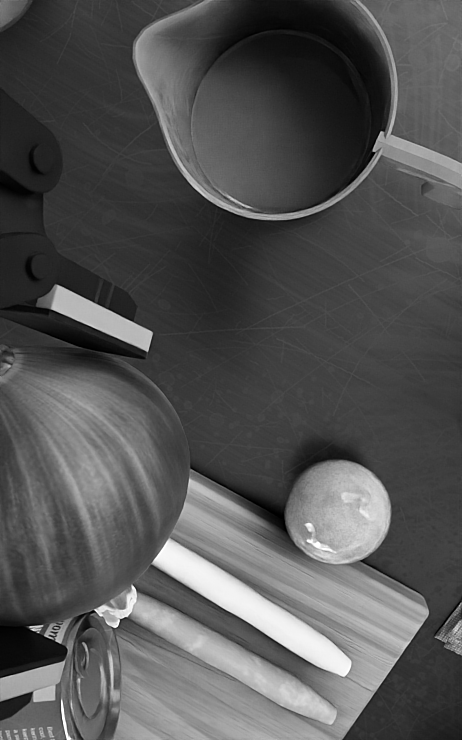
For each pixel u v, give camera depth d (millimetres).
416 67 328
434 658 385
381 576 370
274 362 363
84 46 343
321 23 270
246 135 296
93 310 135
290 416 367
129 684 386
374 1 325
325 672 372
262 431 371
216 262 356
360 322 354
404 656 387
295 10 265
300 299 355
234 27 273
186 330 365
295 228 349
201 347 366
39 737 312
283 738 382
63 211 360
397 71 329
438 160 242
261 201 301
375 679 369
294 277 353
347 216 345
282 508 378
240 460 375
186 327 364
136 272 362
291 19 275
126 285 364
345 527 314
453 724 391
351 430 365
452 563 373
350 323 355
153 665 382
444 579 375
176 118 273
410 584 378
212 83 294
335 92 289
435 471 365
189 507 362
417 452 364
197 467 379
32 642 147
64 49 344
